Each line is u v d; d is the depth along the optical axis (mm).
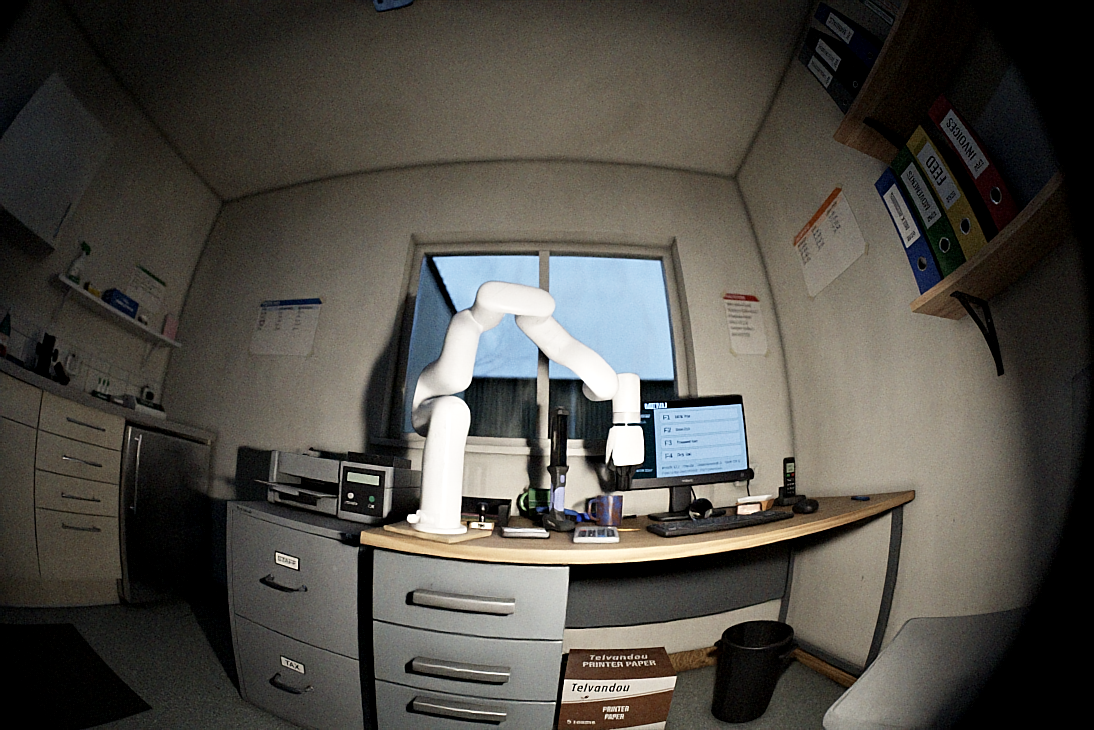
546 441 1557
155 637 692
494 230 1797
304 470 1041
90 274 1108
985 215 246
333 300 1752
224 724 455
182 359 1753
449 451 829
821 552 968
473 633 642
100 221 1114
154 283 1610
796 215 1275
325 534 804
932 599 339
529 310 928
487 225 1806
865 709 152
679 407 1249
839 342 1051
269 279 1846
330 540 798
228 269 1919
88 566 634
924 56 239
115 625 590
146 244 1501
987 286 293
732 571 1134
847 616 683
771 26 857
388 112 1612
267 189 2091
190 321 1834
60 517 572
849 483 908
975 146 183
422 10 1070
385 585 688
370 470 1015
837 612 744
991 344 312
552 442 1060
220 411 1621
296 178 2028
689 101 1397
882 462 752
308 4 946
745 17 870
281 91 1378
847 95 556
